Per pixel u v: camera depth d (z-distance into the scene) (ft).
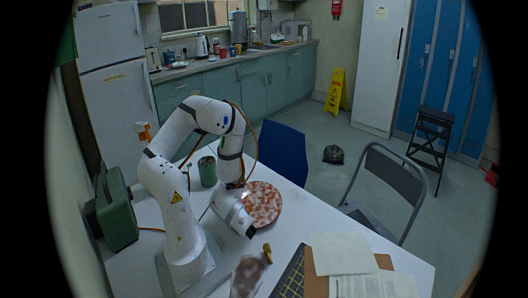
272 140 4.397
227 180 2.188
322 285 1.906
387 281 1.891
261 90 9.693
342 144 9.174
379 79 8.856
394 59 8.191
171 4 24.450
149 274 2.002
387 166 3.589
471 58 6.450
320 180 7.265
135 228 2.248
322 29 12.035
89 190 3.997
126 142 5.577
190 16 26.776
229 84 8.177
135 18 4.847
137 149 5.872
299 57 11.440
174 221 1.655
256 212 2.654
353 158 8.294
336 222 2.524
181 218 1.683
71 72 5.410
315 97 13.675
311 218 2.584
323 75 12.881
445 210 5.888
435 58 7.525
